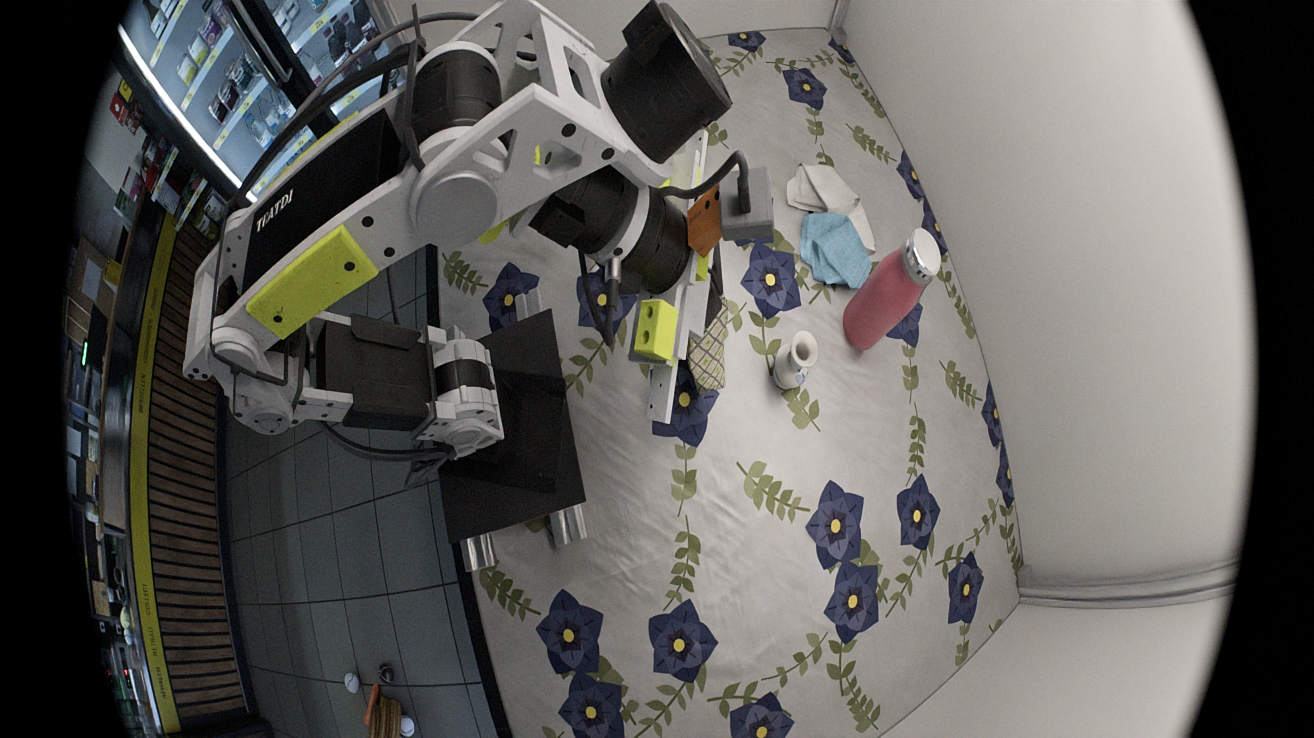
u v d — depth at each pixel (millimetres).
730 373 611
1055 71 269
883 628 516
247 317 130
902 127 693
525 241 667
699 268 300
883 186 686
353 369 268
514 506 528
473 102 149
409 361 331
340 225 137
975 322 617
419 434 348
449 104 137
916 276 423
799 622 528
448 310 643
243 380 147
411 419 322
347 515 1255
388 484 1286
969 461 567
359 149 149
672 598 542
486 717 1105
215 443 1200
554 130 154
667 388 314
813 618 528
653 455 587
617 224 244
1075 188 302
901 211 674
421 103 133
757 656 519
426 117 132
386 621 1169
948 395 594
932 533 545
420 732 1072
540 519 568
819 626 525
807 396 601
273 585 1159
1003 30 341
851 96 740
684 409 600
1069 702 208
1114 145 200
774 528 560
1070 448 388
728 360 615
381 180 184
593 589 546
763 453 584
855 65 766
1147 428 206
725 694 508
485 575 549
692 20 730
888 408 593
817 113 725
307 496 1267
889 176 692
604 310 635
